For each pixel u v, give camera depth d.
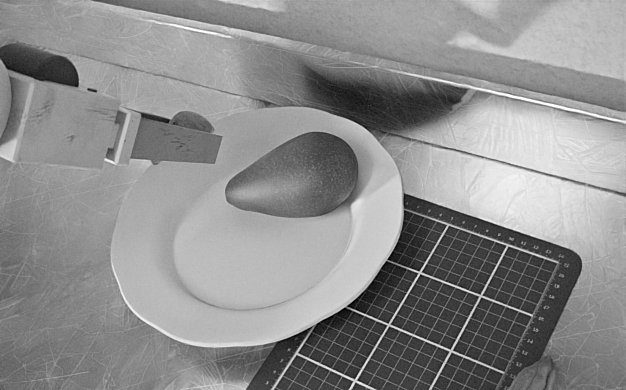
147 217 0.643
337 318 0.578
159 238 0.634
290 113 0.680
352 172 0.595
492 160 0.646
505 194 0.621
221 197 0.667
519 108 0.584
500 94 0.583
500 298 0.561
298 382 0.551
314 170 0.586
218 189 0.674
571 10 0.547
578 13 0.546
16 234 0.701
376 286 0.589
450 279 0.579
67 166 0.434
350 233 0.613
